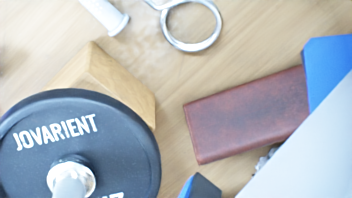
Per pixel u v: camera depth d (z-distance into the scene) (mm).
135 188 654
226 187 794
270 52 701
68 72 691
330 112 67
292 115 681
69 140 628
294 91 689
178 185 796
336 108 67
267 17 682
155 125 754
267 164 75
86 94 608
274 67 710
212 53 705
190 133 714
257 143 686
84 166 626
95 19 691
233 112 704
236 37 694
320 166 60
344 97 67
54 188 622
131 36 699
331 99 70
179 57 709
